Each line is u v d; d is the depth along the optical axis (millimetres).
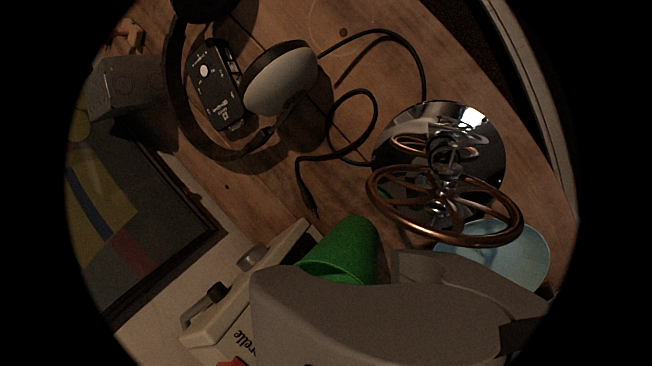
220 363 159
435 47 175
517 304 55
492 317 52
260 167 297
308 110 241
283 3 206
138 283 237
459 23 675
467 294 66
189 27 256
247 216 346
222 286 208
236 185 329
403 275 127
